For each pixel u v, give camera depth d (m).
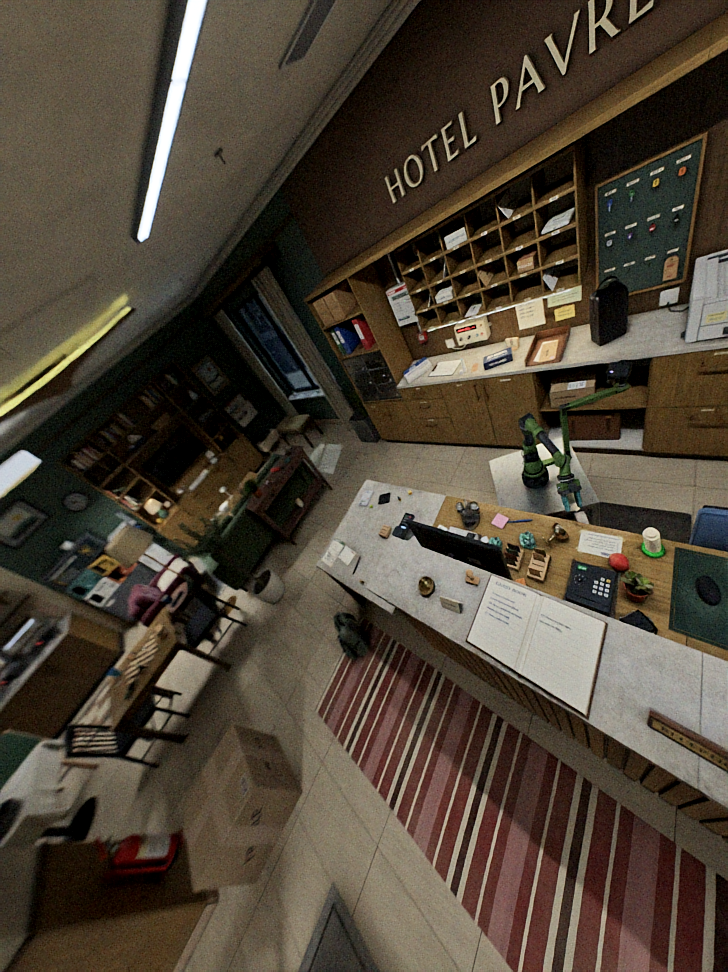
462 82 1.738
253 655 3.216
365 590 1.999
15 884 1.460
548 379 2.582
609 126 1.544
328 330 3.406
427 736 1.954
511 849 1.489
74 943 1.474
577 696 0.898
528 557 1.565
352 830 1.871
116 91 0.854
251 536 3.867
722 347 1.572
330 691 2.498
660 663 0.859
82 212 1.193
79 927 1.485
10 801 2.591
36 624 4.080
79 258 1.472
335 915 1.679
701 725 0.758
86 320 2.328
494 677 1.544
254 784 1.860
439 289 2.547
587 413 2.342
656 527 1.978
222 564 3.640
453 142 1.944
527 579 1.503
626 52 1.385
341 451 4.922
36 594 4.364
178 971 1.864
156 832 2.570
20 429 4.063
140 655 3.040
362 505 2.559
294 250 3.325
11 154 0.782
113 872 1.746
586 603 1.255
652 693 0.833
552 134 1.542
